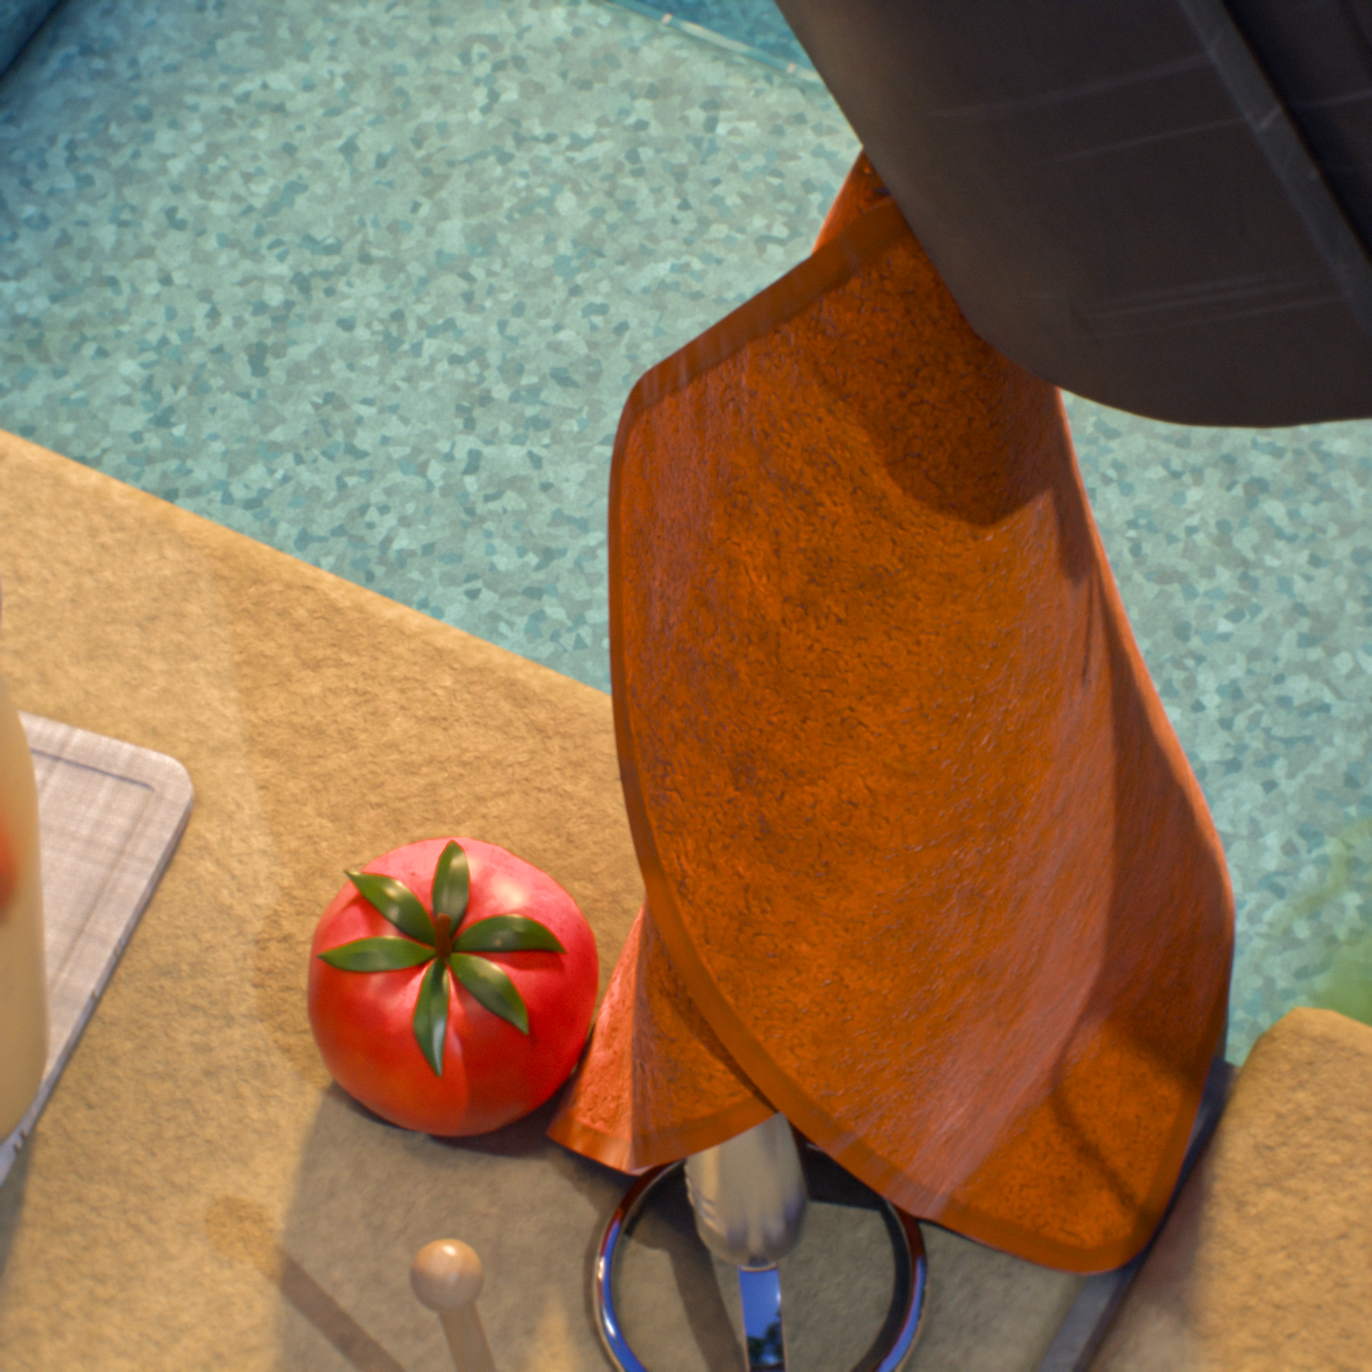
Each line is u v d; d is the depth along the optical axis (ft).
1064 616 2.009
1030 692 2.005
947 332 1.813
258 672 2.791
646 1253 2.531
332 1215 2.560
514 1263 2.533
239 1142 2.593
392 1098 2.505
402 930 2.506
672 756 2.045
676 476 2.005
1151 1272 2.511
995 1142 2.489
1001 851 2.075
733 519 1.950
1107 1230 2.526
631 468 2.065
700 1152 2.166
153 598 2.831
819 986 2.075
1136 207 1.554
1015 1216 2.513
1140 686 2.260
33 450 2.920
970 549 1.896
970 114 1.591
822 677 1.951
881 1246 2.523
